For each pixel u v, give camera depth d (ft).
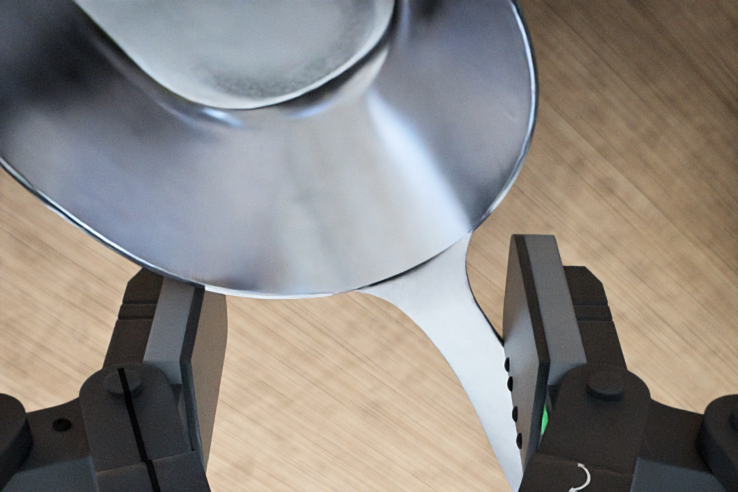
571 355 0.492
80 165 0.464
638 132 0.582
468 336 0.602
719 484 0.457
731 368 0.695
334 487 0.742
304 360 0.671
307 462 0.726
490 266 0.635
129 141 0.496
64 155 0.454
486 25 0.456
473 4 0.450
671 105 0.572
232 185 0.545
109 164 0.483
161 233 0.511
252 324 0.651
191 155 0.531
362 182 0.559
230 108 0.544
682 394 0.707
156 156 0.513
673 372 0.694
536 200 0.607
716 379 0.700
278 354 0.667
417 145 0.544
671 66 0.557
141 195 0.502
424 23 0.503
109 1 0.462
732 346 0.683
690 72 0.559
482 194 0.534
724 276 0.647
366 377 0.683
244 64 0.520
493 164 0.521
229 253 0.541
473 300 0.581
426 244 0.559
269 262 0.553
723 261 0.640
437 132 0.535
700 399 0.710
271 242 0.554
